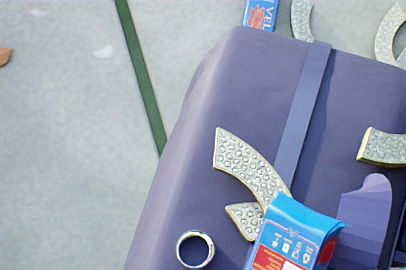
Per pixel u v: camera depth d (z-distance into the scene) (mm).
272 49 604
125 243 947
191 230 541
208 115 571
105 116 987
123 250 944
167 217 554
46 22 1020
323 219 479
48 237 949
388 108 578
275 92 578
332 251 488
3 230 952
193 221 551
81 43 1013
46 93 996
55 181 967
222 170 545
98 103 992
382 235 496
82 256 943
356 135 567
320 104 575
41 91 997
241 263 544
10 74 1003
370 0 1024
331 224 476
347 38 1010
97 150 976
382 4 1022
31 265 941
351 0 1024
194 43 1010
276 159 560
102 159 973
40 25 1019
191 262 544
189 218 552
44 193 963
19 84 999
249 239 540
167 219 553
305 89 577
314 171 559
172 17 1020
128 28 1023
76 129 983
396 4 1014
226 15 1020
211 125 569
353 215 501
